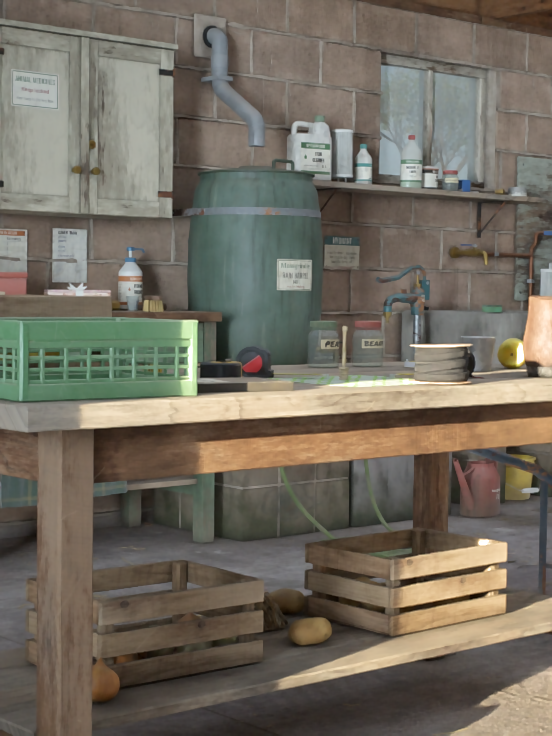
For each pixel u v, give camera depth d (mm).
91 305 2842
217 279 5850
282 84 6551
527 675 3783
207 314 5623
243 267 5809
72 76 5523
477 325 6711
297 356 5924
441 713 3431
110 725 2599
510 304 7621
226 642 2967
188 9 6195
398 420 2941
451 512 6577
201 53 6229
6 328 2420
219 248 5841
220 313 5663
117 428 2503
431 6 7142
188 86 6216
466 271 7384
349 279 6871
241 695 2792
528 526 6209
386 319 6613
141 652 2795
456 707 3483
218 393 2656
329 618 3351
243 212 5808
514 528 6151
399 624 3220
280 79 6540
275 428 2732
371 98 6908
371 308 6973
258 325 5830
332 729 3295
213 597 2892
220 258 5839
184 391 2573
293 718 3376
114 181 5676
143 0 6046
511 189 7397
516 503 6886
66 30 5484
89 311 2840
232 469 2670
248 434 2691
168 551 5506
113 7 5946
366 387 2876
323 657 3033
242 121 6407
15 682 2810
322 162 6495
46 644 2456
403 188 6766
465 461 6814
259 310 5819
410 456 6326
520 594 3695
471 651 4029
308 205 5919
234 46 6364
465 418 3070
